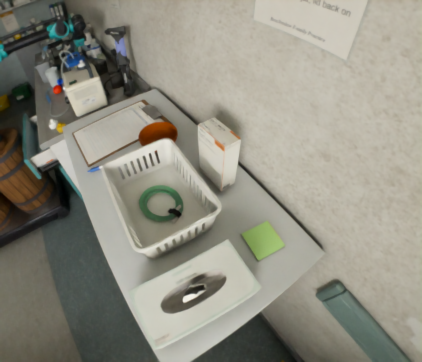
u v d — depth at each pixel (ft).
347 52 0.860
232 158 1.712
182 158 1.820
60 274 4.542
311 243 1.660
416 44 0.598
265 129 1.673
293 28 1.026
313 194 1.541
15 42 2.723
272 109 1.504
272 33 1.162
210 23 1.549
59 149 3.161
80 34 3.289
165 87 2.918
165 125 2.313
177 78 2.493
